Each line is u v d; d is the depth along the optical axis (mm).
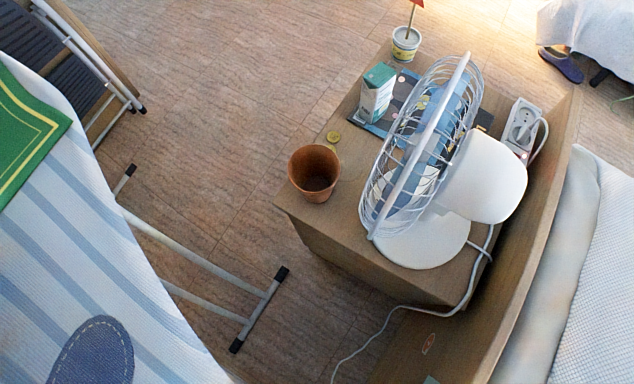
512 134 578
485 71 1315
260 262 1023
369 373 900
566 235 461
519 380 377
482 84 295
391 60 673
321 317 964
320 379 892
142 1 1489
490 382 391
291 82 1272
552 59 1319
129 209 1075
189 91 1259
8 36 685
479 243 536
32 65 747
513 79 1306
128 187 1105
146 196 1095
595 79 1276
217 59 1319
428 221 497
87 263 189
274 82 1272
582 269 431
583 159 537
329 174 546
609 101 1288
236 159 1151
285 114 1219
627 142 1208
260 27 1386
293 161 491
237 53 1330
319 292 992
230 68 1300
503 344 384
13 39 695
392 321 960
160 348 172
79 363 163
